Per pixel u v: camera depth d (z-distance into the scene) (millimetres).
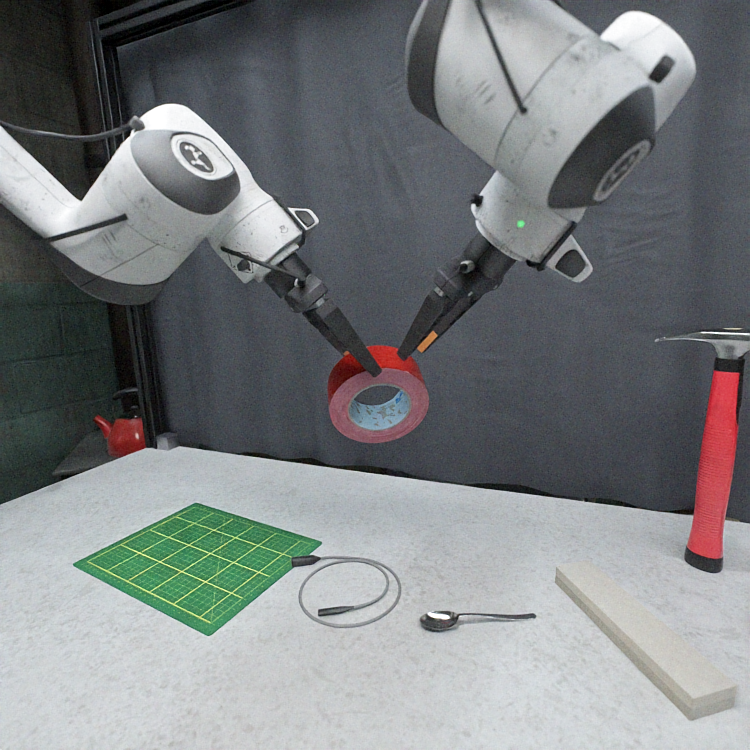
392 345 907
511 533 703
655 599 544
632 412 758
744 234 656
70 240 394
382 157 833
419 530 721
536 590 568
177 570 627
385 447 967
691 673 411
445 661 463
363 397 963
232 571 622
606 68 258
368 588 583
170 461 1053
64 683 449
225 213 442
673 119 653
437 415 886
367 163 849
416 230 831
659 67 264
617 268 731
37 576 625
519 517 752
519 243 393
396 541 691
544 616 522
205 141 407
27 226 391
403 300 872
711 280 683
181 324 1115
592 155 269
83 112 1467
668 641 448
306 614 534
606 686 428
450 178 792
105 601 569
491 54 273
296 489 886
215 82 933
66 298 1759
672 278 688
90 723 406
